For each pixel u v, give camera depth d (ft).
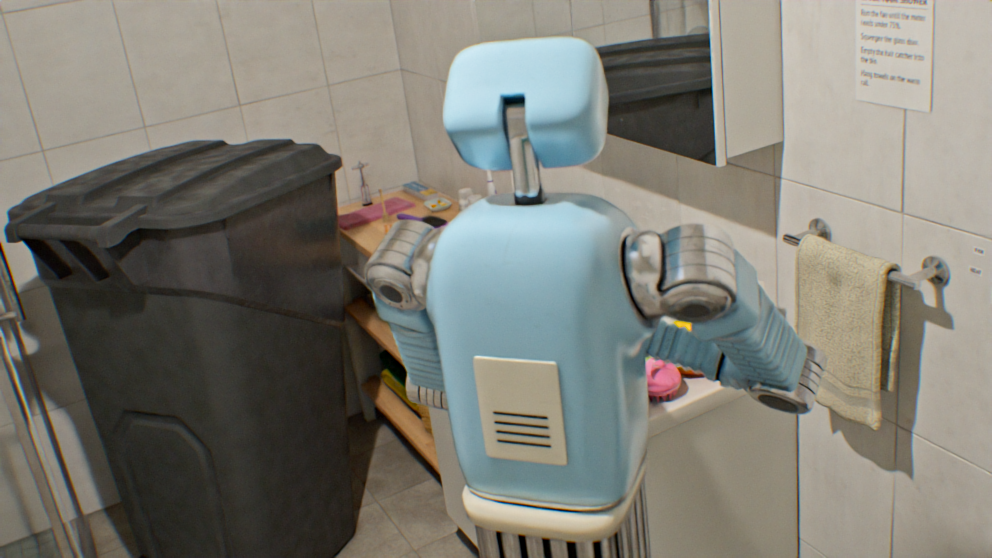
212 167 7.808
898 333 5.257
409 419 10.586
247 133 10.281
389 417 10.726
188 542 8.502
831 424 6.184
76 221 7.407
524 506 4.064
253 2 9.946
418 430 10.353
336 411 9.105
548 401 3.774
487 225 3.717
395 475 10.530
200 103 9.956
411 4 10.165
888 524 5.970
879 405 5.413
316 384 8.753
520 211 3.757
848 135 5.372
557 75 3.648
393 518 9.820
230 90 10.072
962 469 5.316
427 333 4.361
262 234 7.765
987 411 5.052
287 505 8.496
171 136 9.901
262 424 8.059
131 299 7.655
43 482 7.100
